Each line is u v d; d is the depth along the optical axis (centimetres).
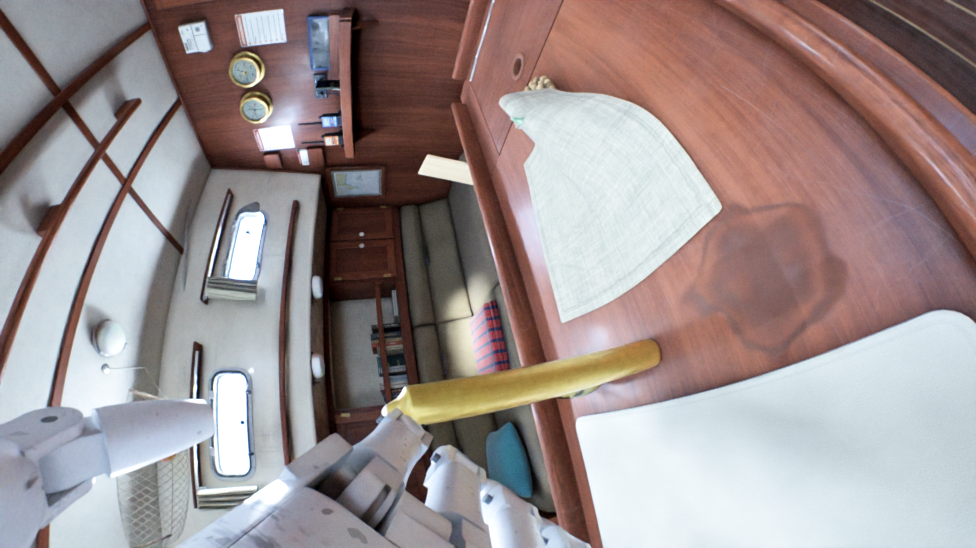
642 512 19.6
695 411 16.0
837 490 6.9
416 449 6.8
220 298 105.1
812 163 8.7
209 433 5.2
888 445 5.4
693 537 14.5
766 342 12.0
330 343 176.3
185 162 104.2
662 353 19.4
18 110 22.9
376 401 173.5
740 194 12.9
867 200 6.6
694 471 15.5
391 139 156.7
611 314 24.6
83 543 29.4
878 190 6.1
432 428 147.7
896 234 5.7
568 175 24.6
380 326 168.5
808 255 9.6
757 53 9.6
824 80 6.9
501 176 44.0
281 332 113.4
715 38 11.5
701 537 13.8
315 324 140.7
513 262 41.2
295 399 108.6
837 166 7.6
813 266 9.4
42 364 33.0
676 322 18.2
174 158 94.7
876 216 6.4
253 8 72.8
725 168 13.5
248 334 110.2
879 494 5.2
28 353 29.6
